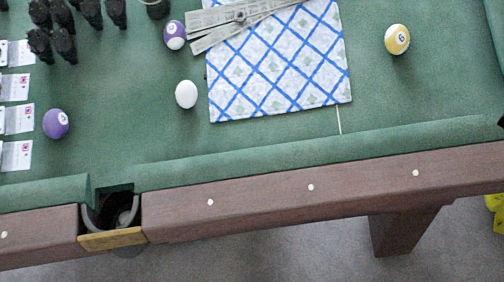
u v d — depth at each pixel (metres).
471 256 1.812
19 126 1.170
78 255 1.255
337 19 1.195
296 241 1.865
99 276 1.876
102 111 1.168
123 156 1.131
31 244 1.037
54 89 1.194
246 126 1.133
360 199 1.022
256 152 1.068
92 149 1.141
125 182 1.112
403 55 1.159
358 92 1.139
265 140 1.120
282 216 1.051
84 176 1.078
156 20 1.233
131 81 1.187
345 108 1.130
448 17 1.180
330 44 1.176
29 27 1.249
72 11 1.256
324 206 1.030
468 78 1.131
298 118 1.130
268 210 1.025
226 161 1.065
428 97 1.124
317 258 1.841
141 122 1.153
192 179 1.056
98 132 1.153
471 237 1.831
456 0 1.192
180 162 1.073
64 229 1.042
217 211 1.030
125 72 1.195
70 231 1.039
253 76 1.165
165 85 1.178
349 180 1.032
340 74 1.151
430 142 1.046
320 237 1.864
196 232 1.071
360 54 1.168
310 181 1.036
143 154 1.129
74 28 1.230
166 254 1.883
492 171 1.019
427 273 1.803
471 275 1.793
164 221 1.032
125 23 1.218
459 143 1.041
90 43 1.225
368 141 1.058
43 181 1.082
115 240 1.053
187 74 1.183
